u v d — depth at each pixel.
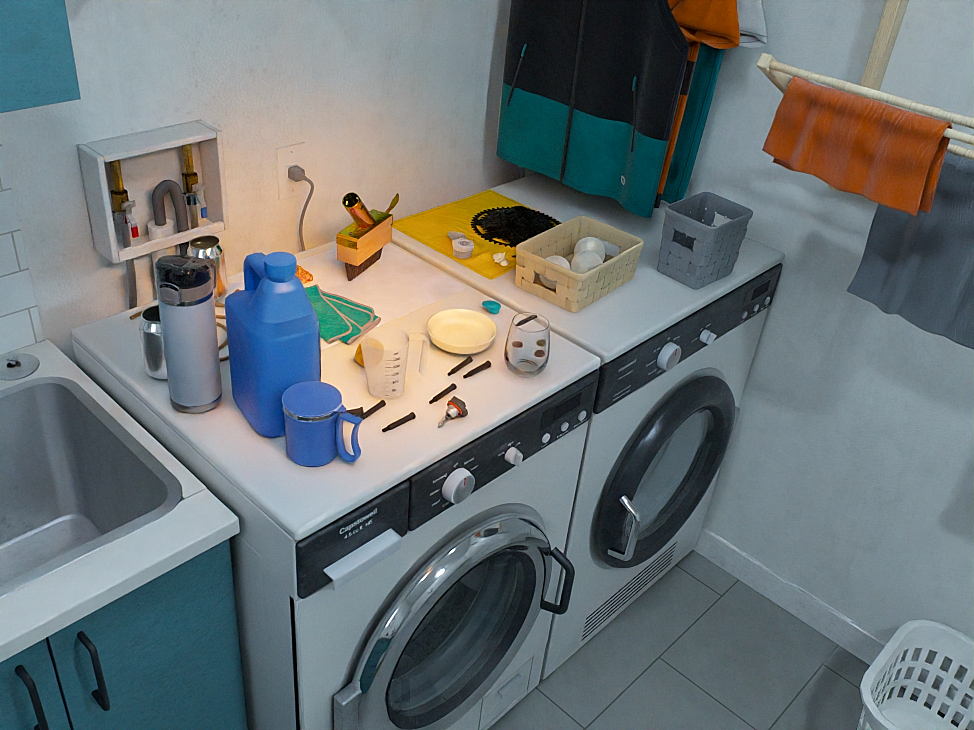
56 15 1.127
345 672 1.528
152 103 1.625
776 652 2.375
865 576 2.294
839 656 2.381
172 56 1.613
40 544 1.650
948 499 2.064
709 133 2.160
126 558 1.255
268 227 1.940
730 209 1.960
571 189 2.319
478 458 1.503
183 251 1.741
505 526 1.624
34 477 1.631
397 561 1.473
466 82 2.181
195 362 1.377
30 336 1.645
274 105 1.814
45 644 1.208
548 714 2.163
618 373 1.744
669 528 2.271
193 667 1.455
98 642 1.278
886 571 2.246
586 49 1.961
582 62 1.981
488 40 2.172
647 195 1.995
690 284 1.924
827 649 2.397
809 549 2.386
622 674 2.276
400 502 1.391
